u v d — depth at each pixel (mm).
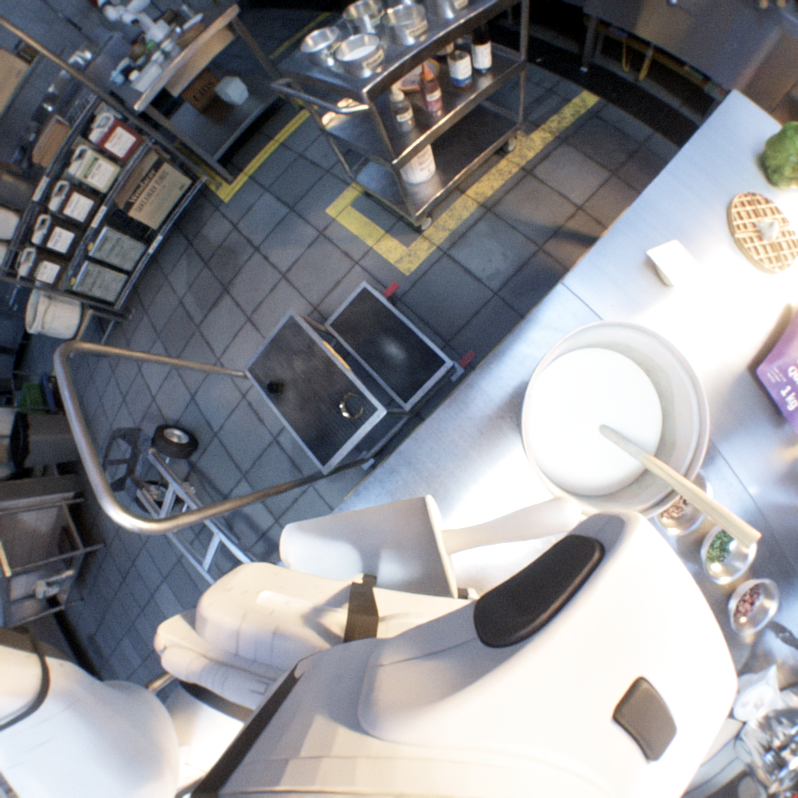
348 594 144
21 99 1283
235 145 1752
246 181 1684
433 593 190
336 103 1542
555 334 469
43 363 2500
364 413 872
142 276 1929
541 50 1220
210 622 96
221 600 108
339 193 1489
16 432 1656
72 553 1678
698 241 398
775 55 369
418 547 219
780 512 339
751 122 339
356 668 55
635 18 665
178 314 1769
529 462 299
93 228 1442
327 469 900
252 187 1664
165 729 141
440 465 511
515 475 479
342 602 134
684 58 670
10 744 50
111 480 1950
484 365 498
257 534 1537
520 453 478
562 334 466
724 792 270
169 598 1748
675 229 410
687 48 622
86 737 82
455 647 51
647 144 1069
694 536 390
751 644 328
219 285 1677
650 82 1037
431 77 738
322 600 132
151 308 1863
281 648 93
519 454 479
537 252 1224
